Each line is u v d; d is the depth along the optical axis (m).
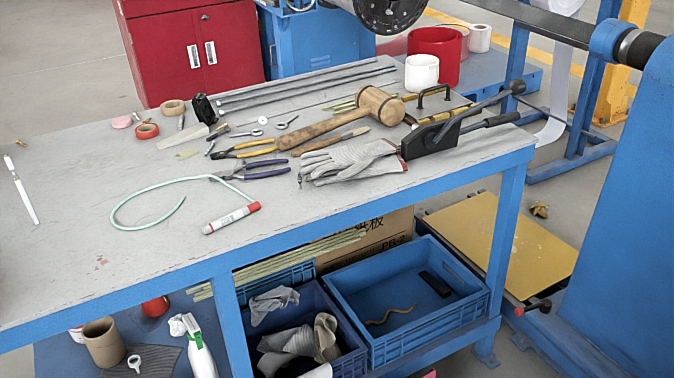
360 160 1.126
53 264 0.934
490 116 1.346
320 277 1.697
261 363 1.430
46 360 1.509
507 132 1.273
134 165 1.209
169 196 1.099
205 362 1.340
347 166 1.121
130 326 1.603
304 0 1.793
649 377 1.409
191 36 2.684
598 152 2.622
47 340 1.570
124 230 1.008
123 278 0.898
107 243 0.978
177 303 1.675
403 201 1.130
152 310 1.615
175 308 1.658
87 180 1.163
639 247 1.333
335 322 1.467
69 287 0.884
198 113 1.319
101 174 1.181
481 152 1.200
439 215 2.141
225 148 1.259
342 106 1.409
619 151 1.313
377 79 1.573
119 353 1.480
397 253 1.678
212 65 2.811
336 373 1.356
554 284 1.937
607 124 2.919
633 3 2.611
